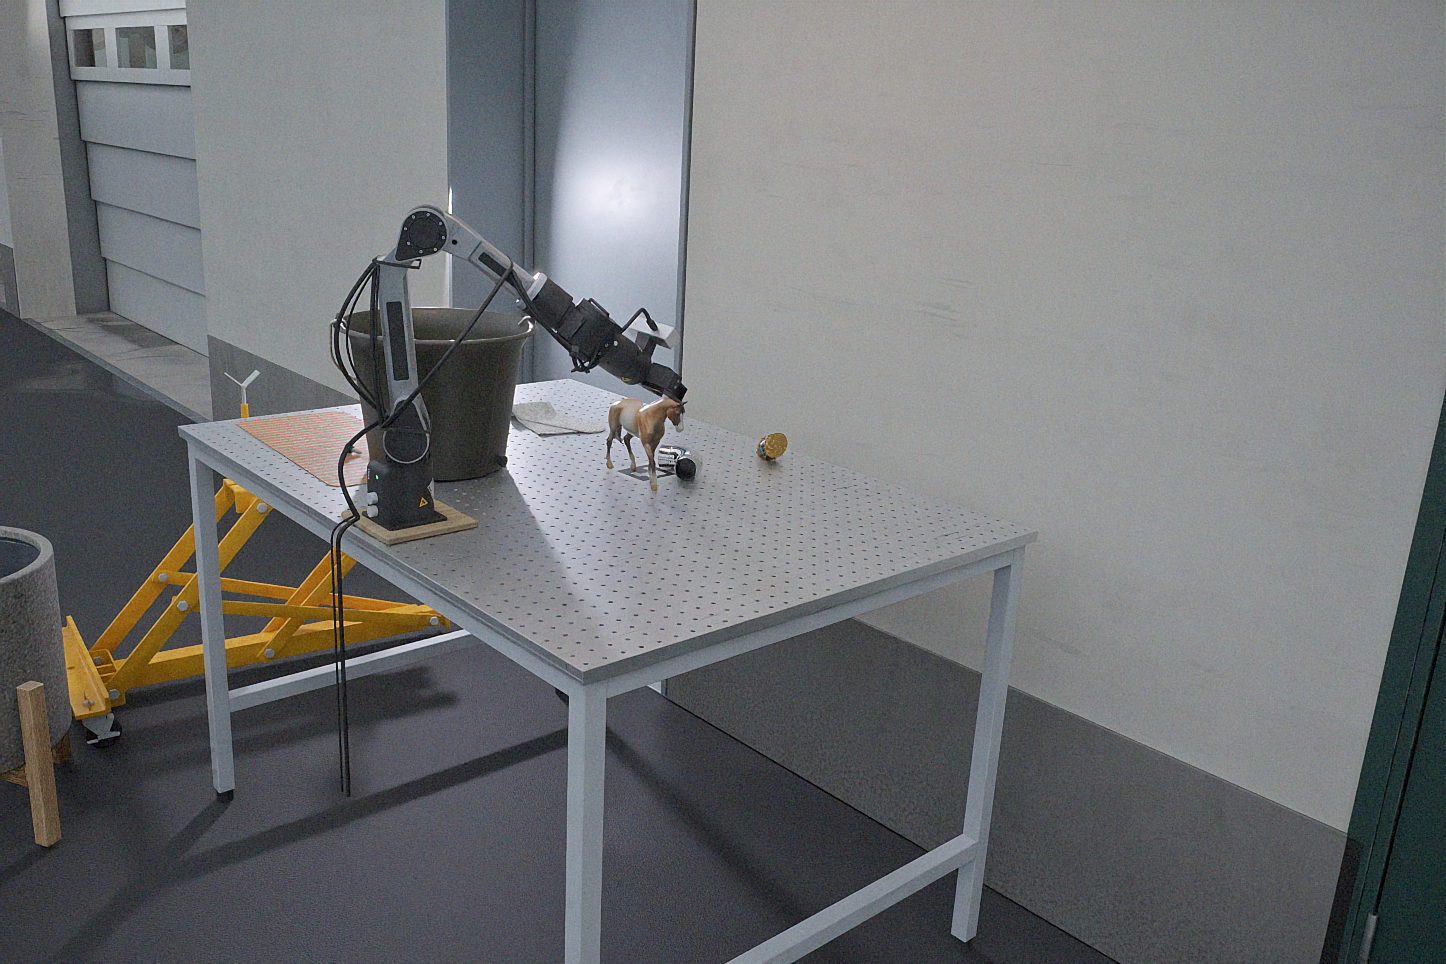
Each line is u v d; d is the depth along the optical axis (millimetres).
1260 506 1782
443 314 2144
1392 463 1638
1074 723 2075
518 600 1523
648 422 1971
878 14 2161
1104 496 1972
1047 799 2142
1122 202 1870
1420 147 1555
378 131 3581
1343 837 1760
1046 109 1943
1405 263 1589
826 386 2394
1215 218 1766
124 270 7157
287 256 4196
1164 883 1992
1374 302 1624
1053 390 2012
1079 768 2082
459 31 3226
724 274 2564
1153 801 1984
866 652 2416
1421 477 1614
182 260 6340
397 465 1718
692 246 2625
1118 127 1856
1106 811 2054
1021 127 1981
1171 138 1797
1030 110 1964
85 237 7308
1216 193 1760
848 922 1829
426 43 3307
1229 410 1795
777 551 1741
